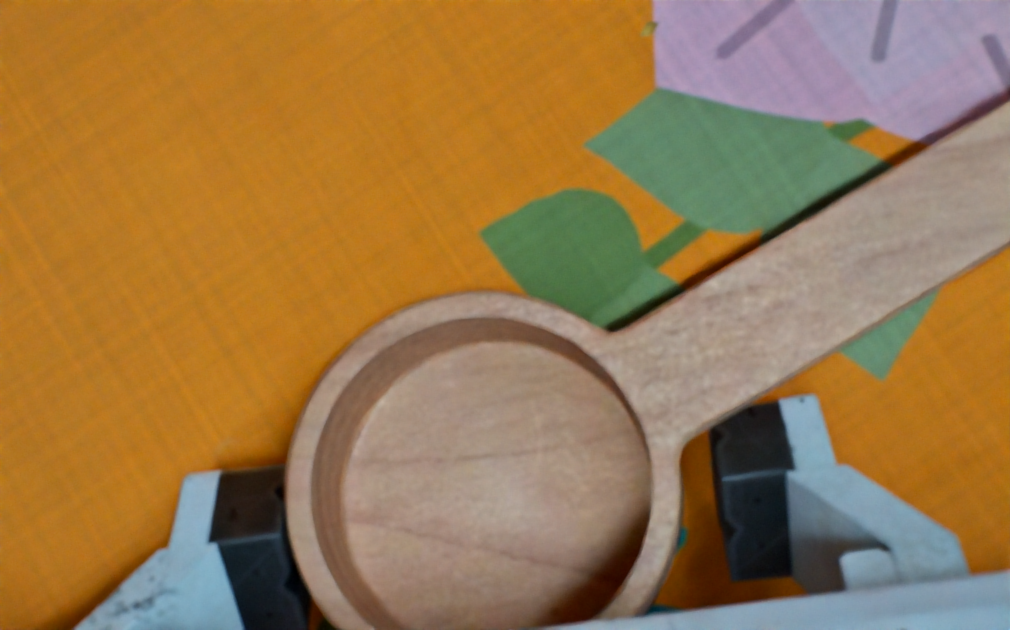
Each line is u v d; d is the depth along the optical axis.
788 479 0.216
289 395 0.252
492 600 0.238
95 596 0.250
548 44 0.256
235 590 0.225
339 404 0.228
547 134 0.254
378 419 0.244
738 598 0.240
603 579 0.236
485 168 0.254
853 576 0.197
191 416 0.253
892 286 0.219
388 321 0.226
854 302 0.219
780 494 0.218
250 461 0.251
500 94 0.255
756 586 0.240
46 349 0.257
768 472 0.216
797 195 0.248
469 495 0.240
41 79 0.264
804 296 0.220
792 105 0.250
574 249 0.250
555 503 0.239
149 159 0.260
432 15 0.259
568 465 0.239
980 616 0.179
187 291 0.256
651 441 0.219
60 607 0.251
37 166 0.262
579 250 0.250
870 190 0.221
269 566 0.223
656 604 0.241
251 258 0.256
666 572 0.230
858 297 0.219
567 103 0.254
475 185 0.254
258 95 0.260
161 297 0.256
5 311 0.259
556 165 0.253
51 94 0.264
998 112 0.221
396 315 0.226
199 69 0.261
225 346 0.254
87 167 0.261
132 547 0.251
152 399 0.254
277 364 0.253
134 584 0.215
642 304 0.248
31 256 0.260
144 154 0.260
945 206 0.220
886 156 0.248
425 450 0.242
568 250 0.251
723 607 0.187
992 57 0.248
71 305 0.258
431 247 0.253
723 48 0.253
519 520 0.239
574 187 0.252
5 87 0.265
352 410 0.236
